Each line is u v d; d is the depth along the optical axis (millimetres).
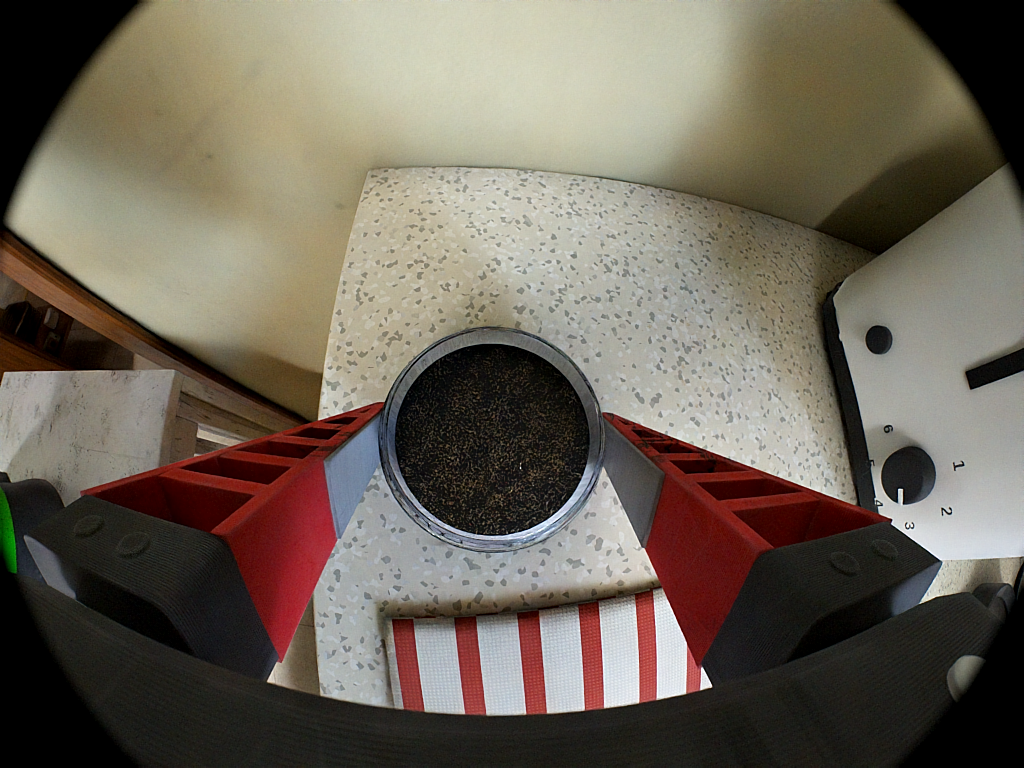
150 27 55
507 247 146
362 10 81
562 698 95
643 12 85
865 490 121
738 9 76
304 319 300
